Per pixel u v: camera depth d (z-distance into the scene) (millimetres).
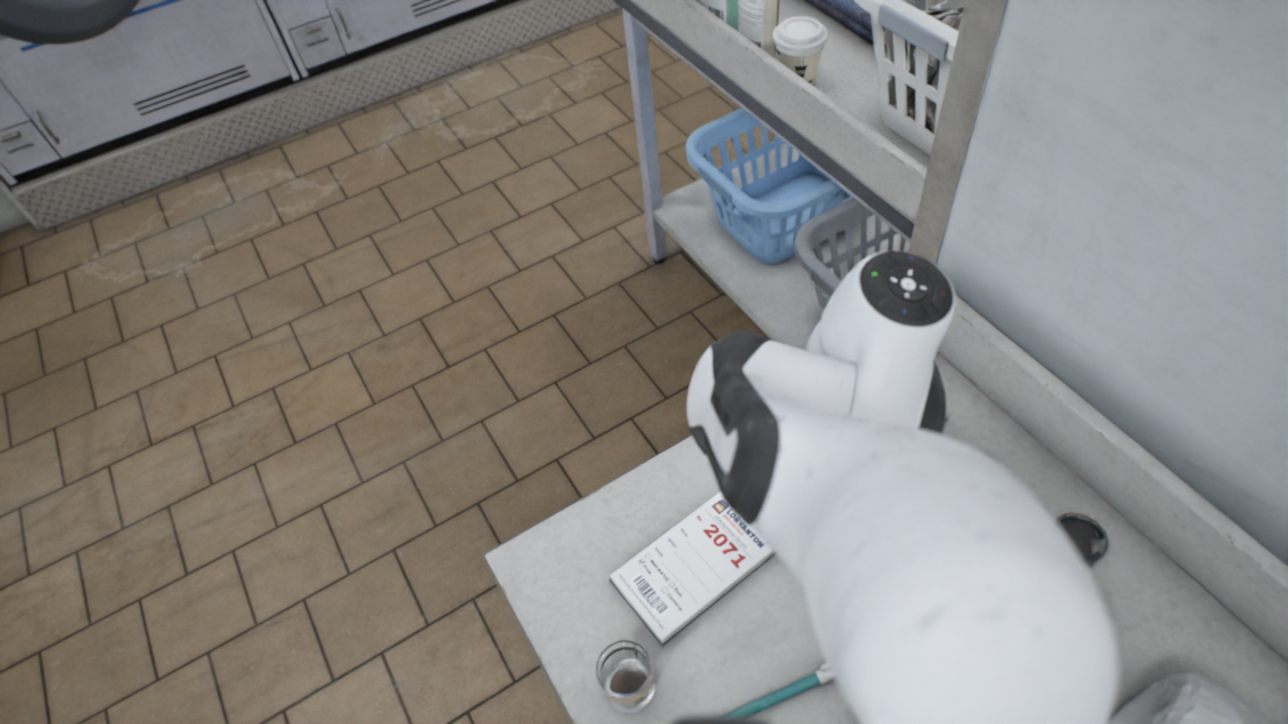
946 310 575
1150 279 713
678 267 2271
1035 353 882
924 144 1250
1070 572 271
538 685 1595
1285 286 613
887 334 570
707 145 1951
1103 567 781
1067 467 850
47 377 2179
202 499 1911
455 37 2869
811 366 592
